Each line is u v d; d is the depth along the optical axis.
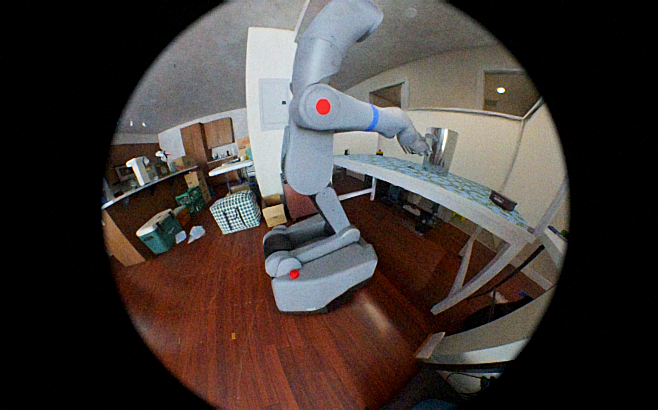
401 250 1.001
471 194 0.342
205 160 2.389
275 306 0.579
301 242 0.670
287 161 0.304
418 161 1.086
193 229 1.038
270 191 1.537
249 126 1.023
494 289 0.276
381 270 0.840
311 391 0.184
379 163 0.776
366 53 0.886
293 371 0.263
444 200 0.386
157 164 0.653
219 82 1.021
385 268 0.852
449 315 0.422
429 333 0.374
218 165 2.716
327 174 0.382
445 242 1.016
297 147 0.294
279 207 1.261
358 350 0.376
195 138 1.905
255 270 0.795
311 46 0.090
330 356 0.351
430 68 0.716
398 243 1.082
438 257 0.866
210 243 0.958
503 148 0.344
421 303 0.557
